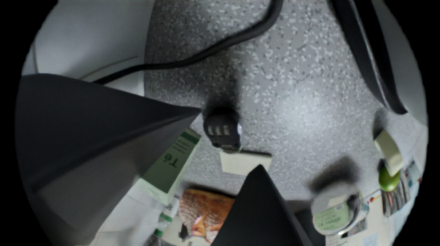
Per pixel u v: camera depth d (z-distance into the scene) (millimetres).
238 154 127
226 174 172
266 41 61
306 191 152
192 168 192
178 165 98
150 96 120
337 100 64
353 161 87
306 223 169
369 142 64
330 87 62
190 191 233
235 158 132
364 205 50
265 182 57
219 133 103
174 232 1121
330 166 105
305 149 103
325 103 70
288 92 78
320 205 111
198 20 61
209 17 59
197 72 89
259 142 115
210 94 99
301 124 89
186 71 91
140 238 277
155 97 118
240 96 92
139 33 67
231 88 90
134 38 66
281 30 53
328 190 113
